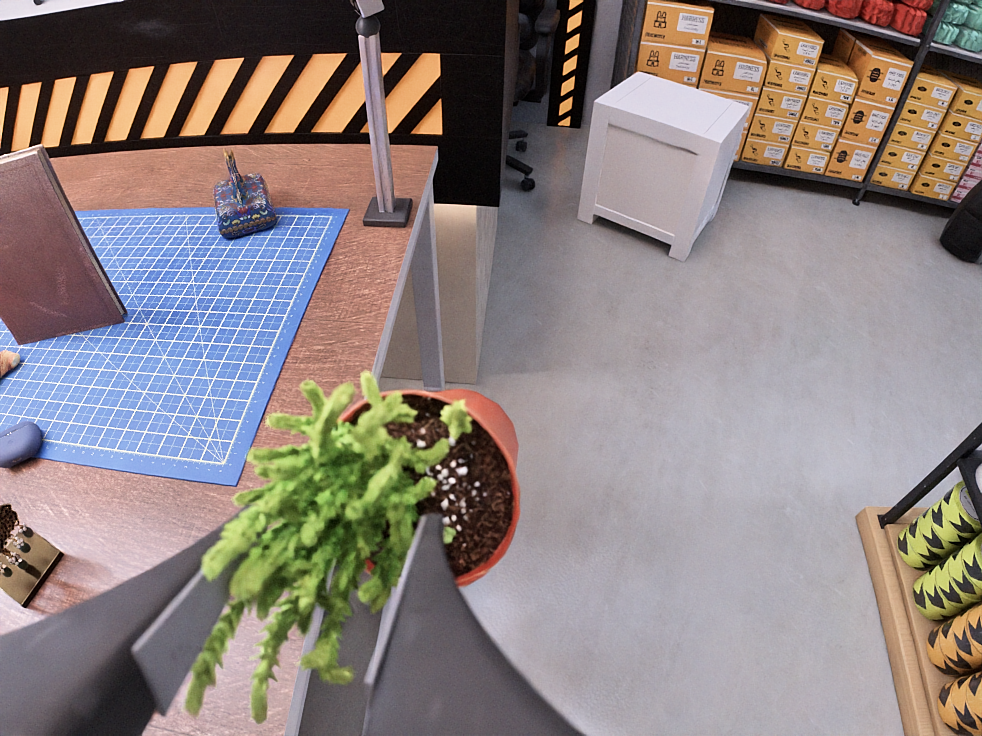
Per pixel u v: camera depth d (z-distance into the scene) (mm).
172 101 966
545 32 1769
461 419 132
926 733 945
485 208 1428
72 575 435
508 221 2153
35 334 607
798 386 1646
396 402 126
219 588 102
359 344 621
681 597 1232
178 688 85
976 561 943
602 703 1084
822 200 2378
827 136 2162
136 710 74
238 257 717
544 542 1320
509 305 1845
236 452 524
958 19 1675
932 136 2056
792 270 2019
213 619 99
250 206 723
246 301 661
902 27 1754
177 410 554
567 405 1585
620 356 1709
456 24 839
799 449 1497
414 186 834
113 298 621
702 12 1858
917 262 2113
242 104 972
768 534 1331
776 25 1913
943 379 1680
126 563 447
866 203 2397
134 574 441
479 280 1422
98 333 625
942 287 2012
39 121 984
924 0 1649
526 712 67
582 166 2450
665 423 1550
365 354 612
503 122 1004
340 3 819
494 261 1991
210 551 103
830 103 2045
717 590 1241
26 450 494
